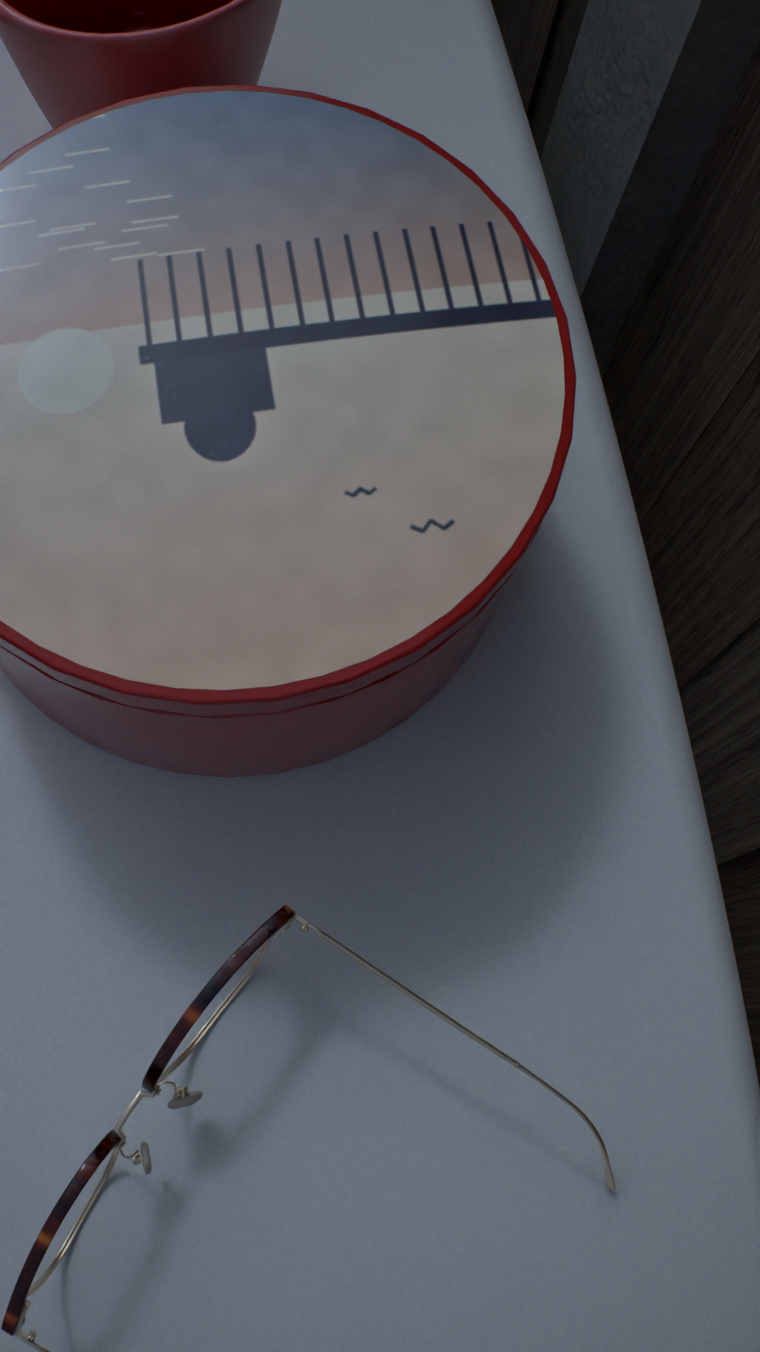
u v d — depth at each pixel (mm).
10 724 404
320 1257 370
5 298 336
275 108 358
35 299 336
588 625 427
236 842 401
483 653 422
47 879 393
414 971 395
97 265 340
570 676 422
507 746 415
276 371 336
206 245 344
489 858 405
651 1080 391
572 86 589
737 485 565
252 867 399
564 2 662
